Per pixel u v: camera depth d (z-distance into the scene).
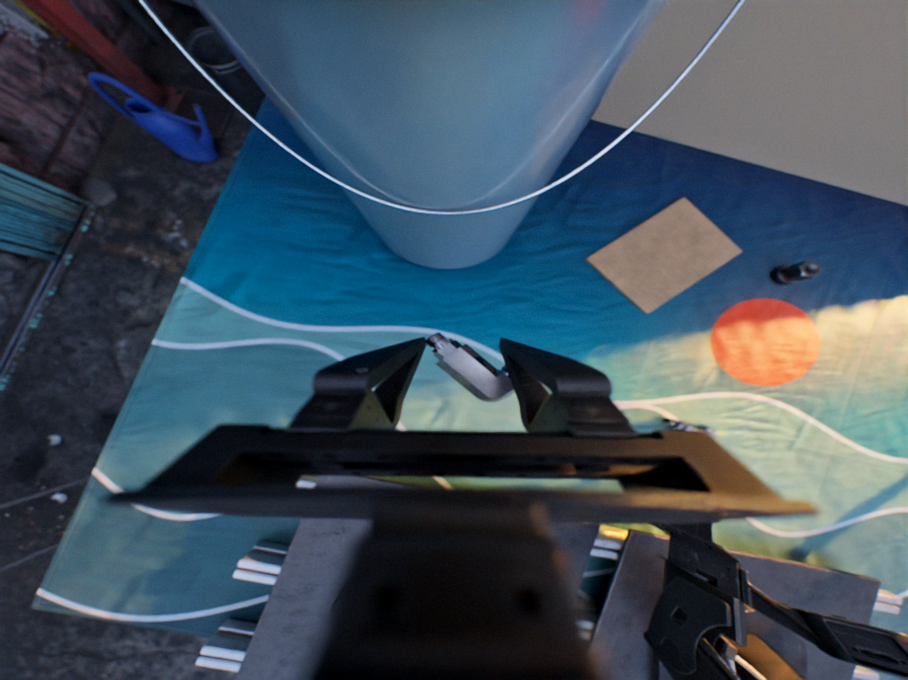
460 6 0.066
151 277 1.073
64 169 1.010
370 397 0.077
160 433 0.290
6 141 0.903
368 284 0.307
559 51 0.082
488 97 0.092
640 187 0.328
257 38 0.083
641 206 0.328
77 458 1.039
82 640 1.021
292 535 0.294
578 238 0.322
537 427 0.091
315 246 0.305
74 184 1.048
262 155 0.305
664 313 0.325
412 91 0.088
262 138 0.305
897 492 0.335
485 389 0.129
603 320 0.321
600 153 0.140
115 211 1.073
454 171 0.129
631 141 0.330
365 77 0.085
